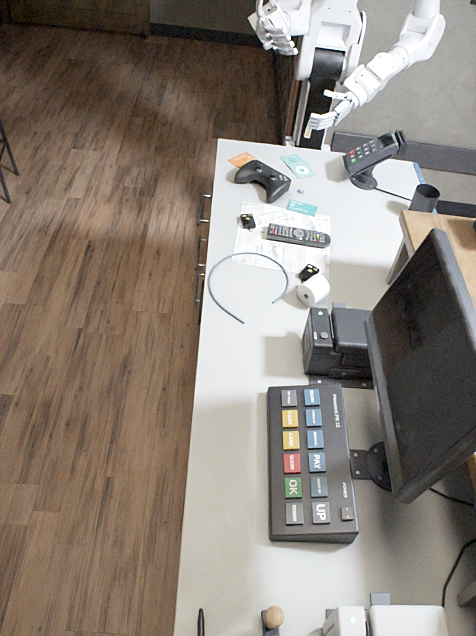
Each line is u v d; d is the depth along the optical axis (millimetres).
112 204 2903
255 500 938
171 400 2121
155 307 2440
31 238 2648
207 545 875
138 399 2105
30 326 2280
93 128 3406
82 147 3244
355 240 1466
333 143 2875
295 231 1425
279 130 3567
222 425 1031
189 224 2866
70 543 1708
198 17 4451
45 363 2163
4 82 3695
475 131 2828
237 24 4492
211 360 1132
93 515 1779
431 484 700
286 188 1540
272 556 876
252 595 831
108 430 1998
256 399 1080
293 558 877
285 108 3325
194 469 963
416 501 971
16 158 3091
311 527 880
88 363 2190
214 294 1263
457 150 2893
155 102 3731
